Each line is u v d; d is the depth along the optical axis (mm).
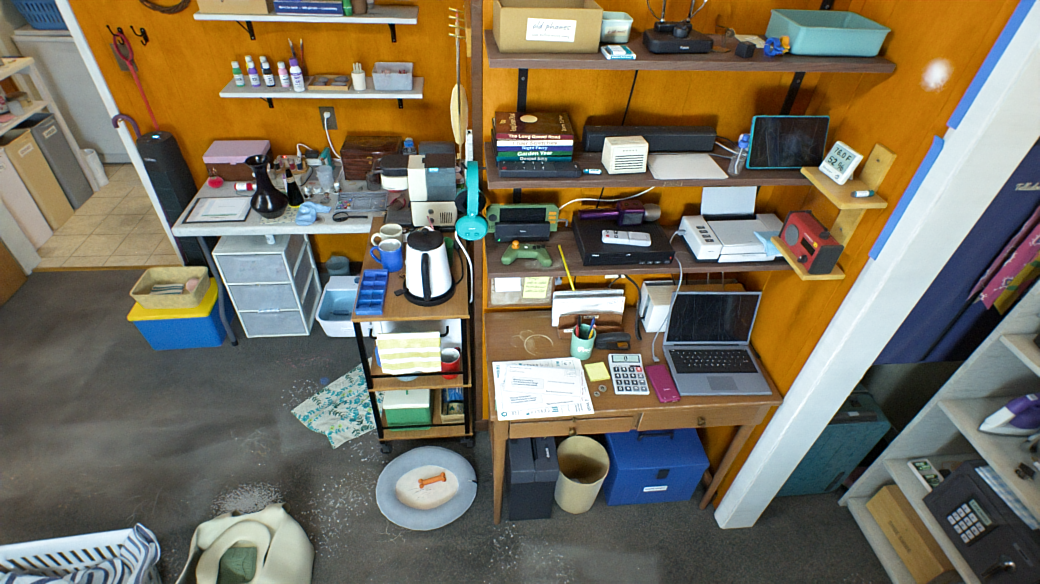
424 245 1619
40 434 2191
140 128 2441
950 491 1642
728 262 1485
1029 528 1435
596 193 1562
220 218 2161
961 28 996
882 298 1229
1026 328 1443
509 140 1238
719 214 1567
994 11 934
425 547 1904
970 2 977
